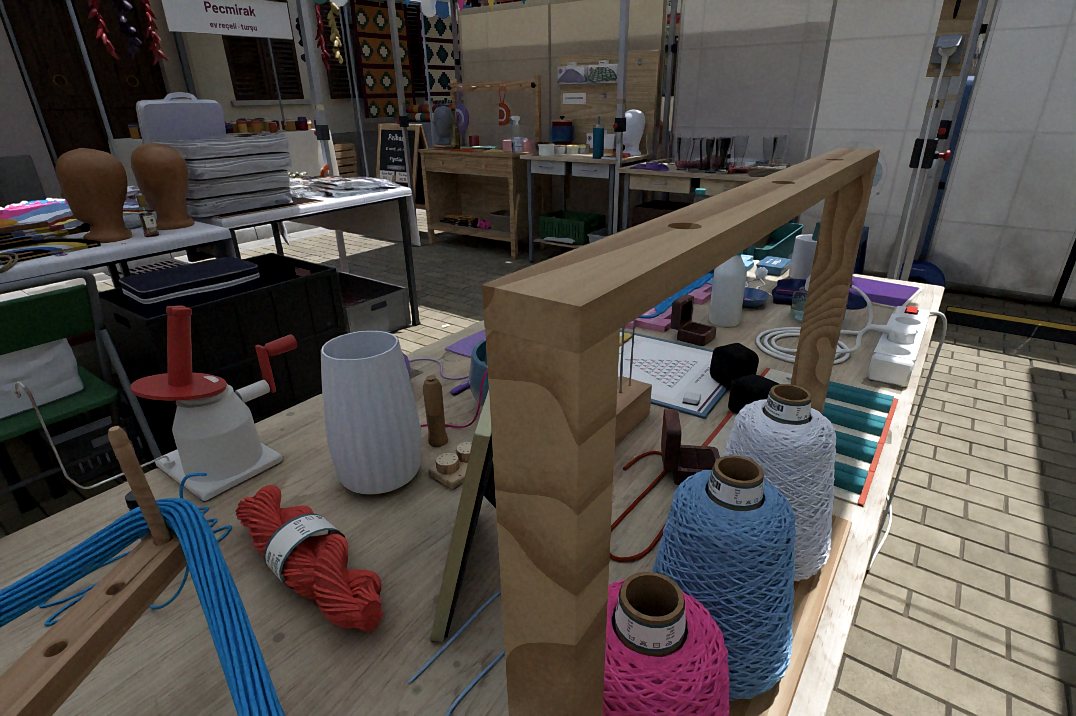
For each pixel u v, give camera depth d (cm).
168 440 177.0
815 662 45.8
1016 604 142.0
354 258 457.9
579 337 13.3
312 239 522.8
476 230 462.4
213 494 65.9
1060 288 301.8
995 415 223.0
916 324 102.2
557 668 18.7
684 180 330.1
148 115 222.4
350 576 50.2
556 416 14.7
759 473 37.1
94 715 42.9
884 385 88.4
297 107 728.3
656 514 62.2
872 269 352.9
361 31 743.8
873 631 135.1
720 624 37.4
